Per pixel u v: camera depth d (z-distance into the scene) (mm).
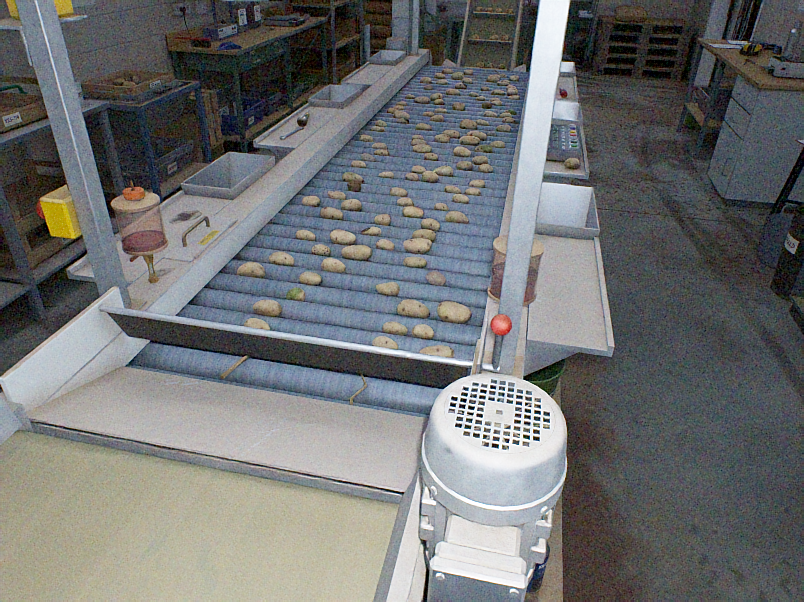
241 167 2054
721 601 1829
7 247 3183
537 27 787
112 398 1050
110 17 4056
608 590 1851
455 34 5461
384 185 2156
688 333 3062
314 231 1782
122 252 1468
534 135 859
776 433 2457
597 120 6532
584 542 1995
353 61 7853
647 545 1991
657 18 8656
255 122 5374
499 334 866
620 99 7394
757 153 4291
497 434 548
